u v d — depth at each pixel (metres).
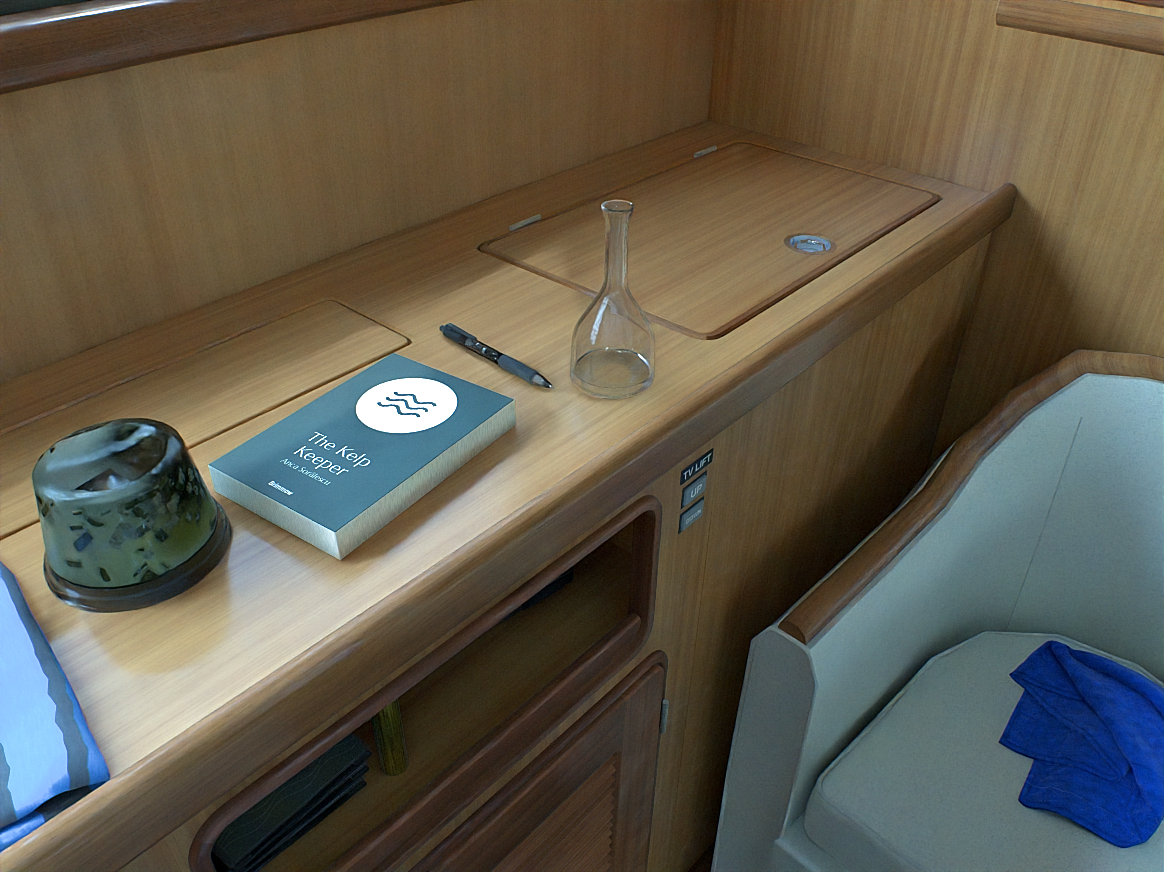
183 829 0.485
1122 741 0.965
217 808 0.499
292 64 0.844
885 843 0.944
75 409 0.722
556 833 0.851
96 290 0.788
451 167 1.041
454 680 0.791
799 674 0.921
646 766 0.944
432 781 0.681
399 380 0.717
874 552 0.972
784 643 0.918
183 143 0.796
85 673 0.505
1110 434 1.053
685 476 0.768
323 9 0.827
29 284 0.743
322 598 0.557
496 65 1.030
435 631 0.558
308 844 0.663
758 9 1.250
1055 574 1.166
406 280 0.916
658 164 1.207
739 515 0.894
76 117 0.719
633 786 0.939
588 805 0.877
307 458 0.633
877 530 1.027
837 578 0.943
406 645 0.541
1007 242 1.160
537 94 1.096
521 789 0.758
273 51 0.824
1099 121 1.027
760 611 1.055
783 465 0.930
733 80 1.325
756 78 1.298
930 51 1.121
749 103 1.323
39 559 0.580
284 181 0.887
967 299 1.199
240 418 0.714
